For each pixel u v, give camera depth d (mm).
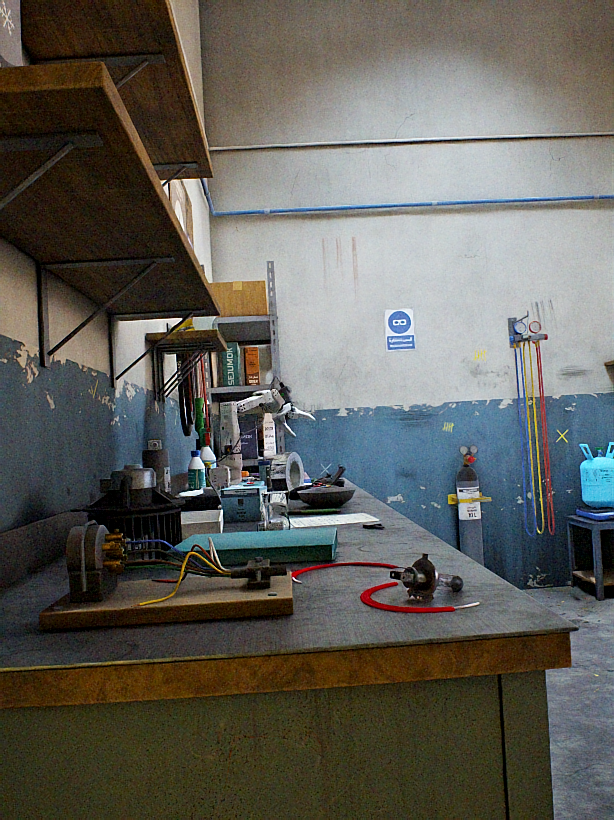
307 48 4600
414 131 4598
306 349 4504
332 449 4480
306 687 573
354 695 594
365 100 4596
